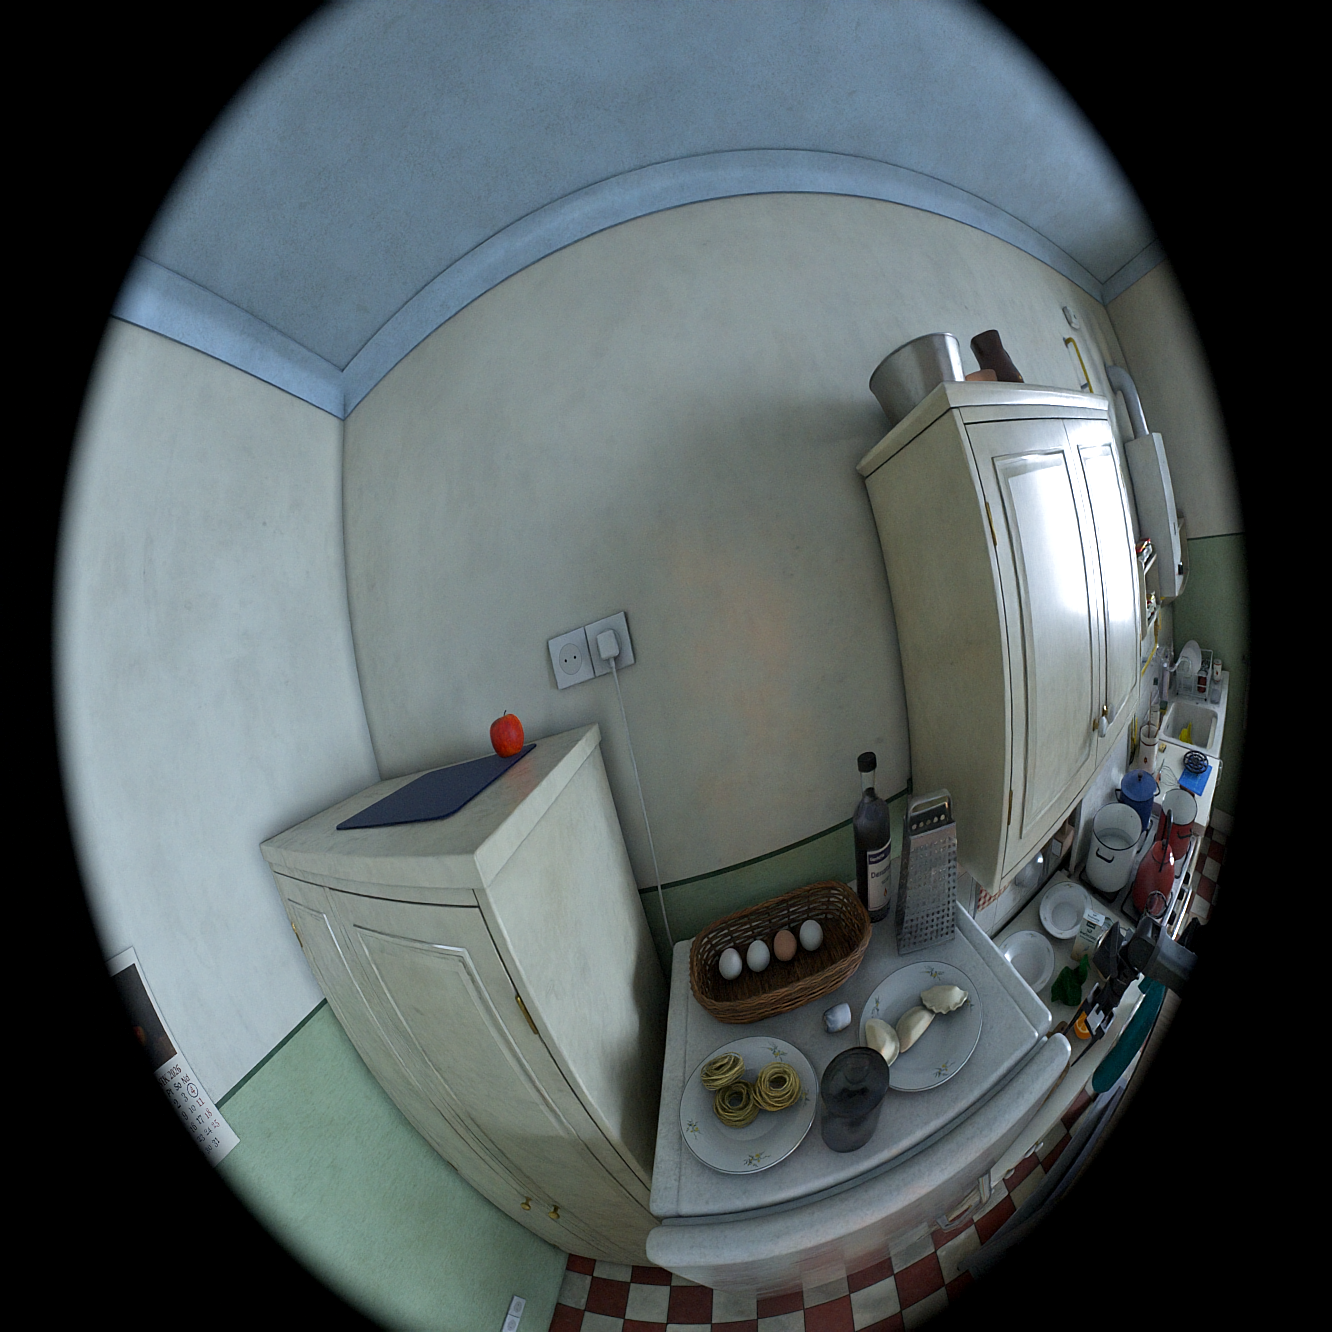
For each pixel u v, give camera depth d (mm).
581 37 192
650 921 705
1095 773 271
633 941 569
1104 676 265
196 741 239
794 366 618
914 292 556
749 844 672
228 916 207
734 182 583
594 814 562
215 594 324
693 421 650
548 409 683
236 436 350
